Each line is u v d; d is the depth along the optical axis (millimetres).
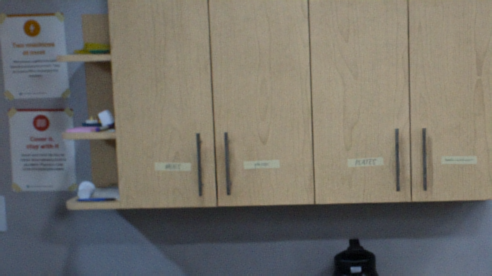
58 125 3063
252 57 2722
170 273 3144
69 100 3054
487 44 2737
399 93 2749
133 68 2715
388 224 3144
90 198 2815
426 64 2740
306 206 3127
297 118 2750
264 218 3128
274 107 2744
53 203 3099
